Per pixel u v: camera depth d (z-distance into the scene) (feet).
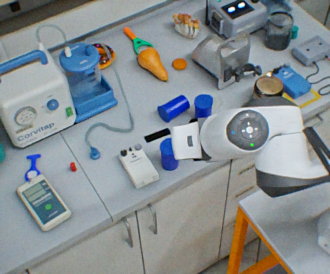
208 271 7.017
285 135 2.948
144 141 4.714
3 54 4.799
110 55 5.249
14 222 4.246
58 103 4.402
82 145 4.711
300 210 4.657
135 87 5.132
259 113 2.811
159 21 5.736
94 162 4.589
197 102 4.637
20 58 4.265
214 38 5.049
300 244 4.454
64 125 4.714
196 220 5.470
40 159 4.630
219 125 2.870
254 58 5.326
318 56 5.188
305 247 4.435
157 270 5.858
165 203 4.820
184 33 5.545
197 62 5.200
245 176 5.358
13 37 4.764
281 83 4.775
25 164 4.602
